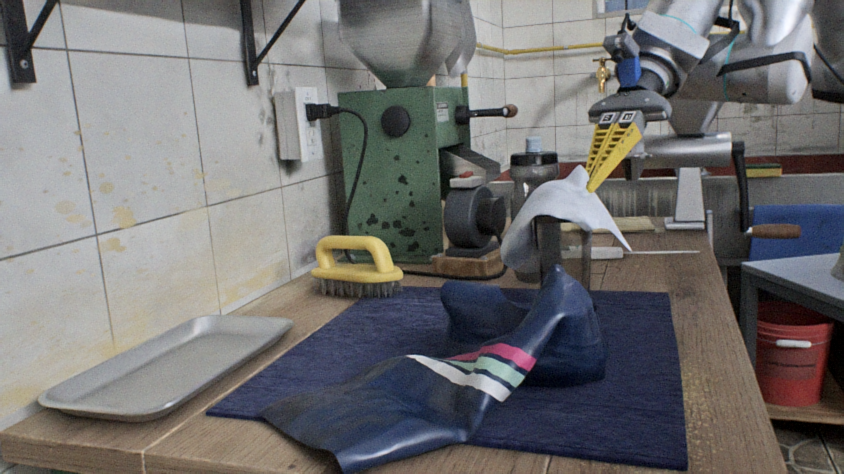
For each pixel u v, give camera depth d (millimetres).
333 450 504
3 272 646
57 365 705
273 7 1096
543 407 588
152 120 836
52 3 620
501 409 591
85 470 591
